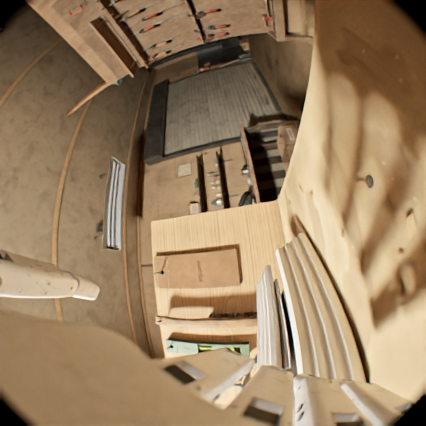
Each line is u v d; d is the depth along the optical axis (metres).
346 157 0.085
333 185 0.112
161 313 0.423
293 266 0.177
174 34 0.949
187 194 2.787
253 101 2.810
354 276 0.088
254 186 1.841
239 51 3.455
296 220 0.253
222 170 2.718
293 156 0.206
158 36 0.938
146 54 1.105
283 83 2.007
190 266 0.425
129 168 2.888
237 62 3.357
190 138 3.017
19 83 0.628
